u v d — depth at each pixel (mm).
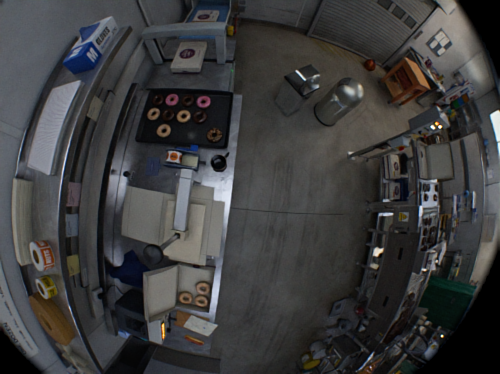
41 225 261
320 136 1932
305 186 1802
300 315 1439
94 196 711
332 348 901
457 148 1207
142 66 1026
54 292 201
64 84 359
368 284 1289
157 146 954
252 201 1768
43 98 337
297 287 1543
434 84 1452
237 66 2143
